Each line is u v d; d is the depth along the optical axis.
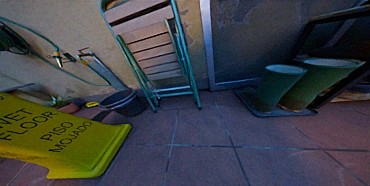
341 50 0.350
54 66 0.771
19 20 0.542
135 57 0.522
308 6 0.375
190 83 0.559
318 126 0.369
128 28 0.443
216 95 0.727
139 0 0.385
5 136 0.252
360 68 0.286
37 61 0.766
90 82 0.915
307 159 0.291
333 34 0.435
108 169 0.401
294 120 0.412
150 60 0.523
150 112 0.720
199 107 0.603
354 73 0.299
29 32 0.590
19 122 0.278
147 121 0.631
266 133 0.389
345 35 0.474
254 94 0.486
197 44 0.564
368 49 0.299
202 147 0.396
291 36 0.456
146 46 0.476
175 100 0.800
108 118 0.779
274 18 0.446
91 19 0.509
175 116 0.613
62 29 0.561
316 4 0.369
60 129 0.347
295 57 0.483
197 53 0.607
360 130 0.327
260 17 0.447
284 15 0.401
